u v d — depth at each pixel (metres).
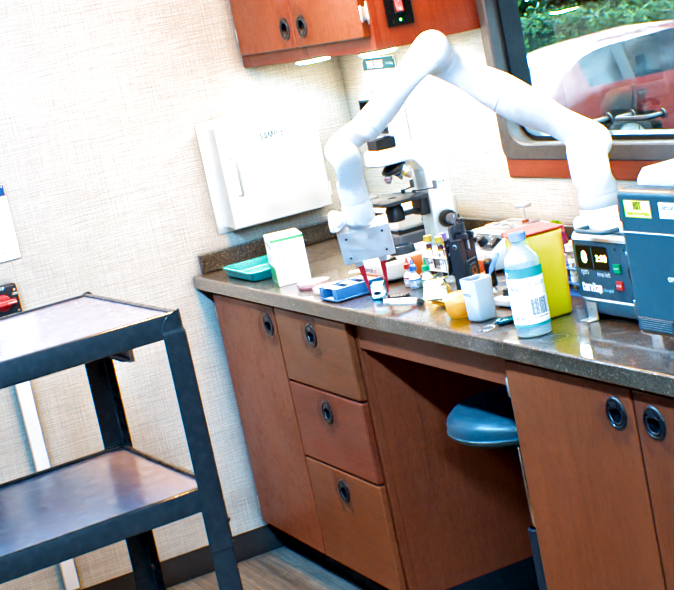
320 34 4.208
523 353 3.091
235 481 4.891
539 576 3.820
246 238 4.844
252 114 4.817
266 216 4.746
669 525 2.850
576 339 3.045
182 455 4.810
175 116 4.717
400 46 4.215
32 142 4.541
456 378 4.055
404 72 3.656
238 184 4.700
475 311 3.353
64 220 4.598
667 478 2.816
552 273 3.243
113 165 4.648
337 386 4.072
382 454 3.981
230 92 4.785
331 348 4.042
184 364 3.339
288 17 4.362
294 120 4.760
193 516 4.841
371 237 3.777
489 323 3.333
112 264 4.670
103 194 4.642
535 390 3.158
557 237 3.238
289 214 4.777
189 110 4.734
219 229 4.800
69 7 4.556
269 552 4.947
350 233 3.769
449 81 3.715
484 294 3.350
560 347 3.009
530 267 3.104
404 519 4.022
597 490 3.044
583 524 3.126
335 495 4.283
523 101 3.614
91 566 4.714
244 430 4.821
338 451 4.181
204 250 4.789
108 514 3.348
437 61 3.643
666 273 2.699
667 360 2.765
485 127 4.236
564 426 3.093
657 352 2.830
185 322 4.781
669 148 3.524
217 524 3.398
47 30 4.534
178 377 3.334
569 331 3.119
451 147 4.431
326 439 4.236
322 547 4.478
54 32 4.543
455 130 4.386
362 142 3.733
